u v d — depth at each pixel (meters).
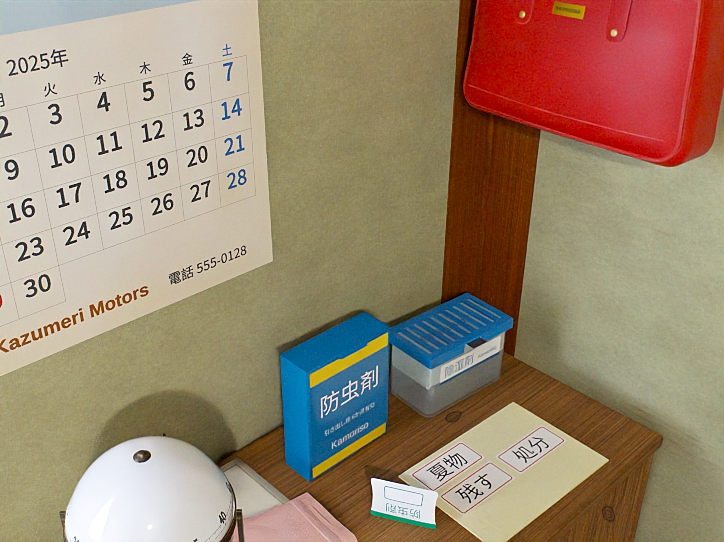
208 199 0.863
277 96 0.889
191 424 0.979
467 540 0.916
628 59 0.863
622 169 1.043
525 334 1.260
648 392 1.131
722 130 0.934
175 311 0.900
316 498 0.969
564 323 1.197
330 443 0.991
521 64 0.955
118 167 0.778
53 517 0.887
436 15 1.014
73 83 0.718
